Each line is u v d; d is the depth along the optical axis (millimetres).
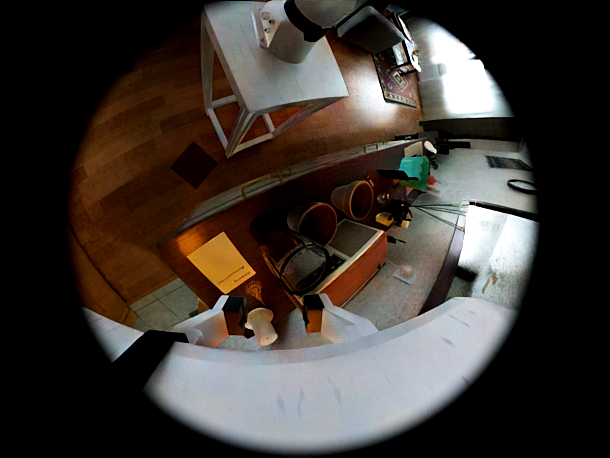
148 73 439
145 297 769
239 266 341
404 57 1846
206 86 459
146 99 508
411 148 714
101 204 502
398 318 363
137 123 530
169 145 701
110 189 528
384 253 377
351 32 831
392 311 393
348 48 1149
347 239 379
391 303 419
